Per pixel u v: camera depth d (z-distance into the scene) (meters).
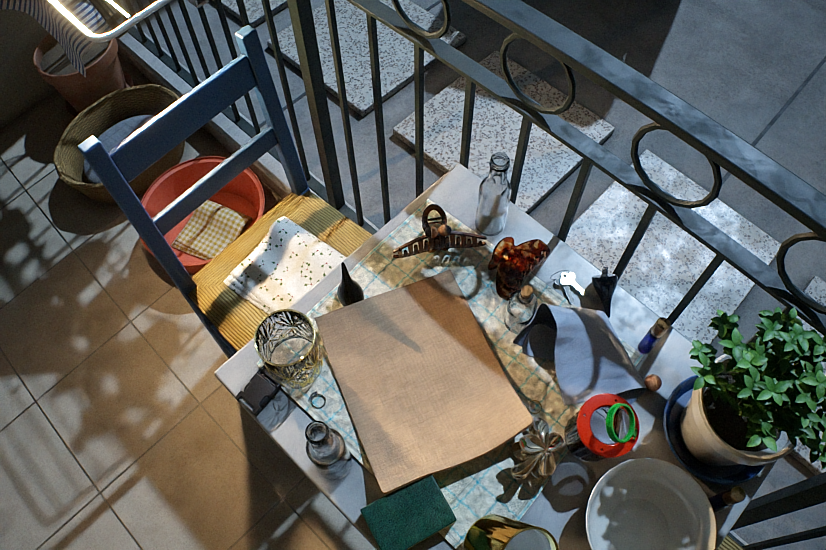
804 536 1.067
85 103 2.024
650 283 1.742
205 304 1.275
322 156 1.552
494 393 0.878
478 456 0.815
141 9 1.873
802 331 0.649
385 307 0.937
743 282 1.738
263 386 0.887
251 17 2.285
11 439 1.591
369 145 2.021
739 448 0.747
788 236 1.841
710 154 0.678
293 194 1.397
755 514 1.130
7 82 2.019
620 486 0.814
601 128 2.003
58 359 1.696
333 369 0.903
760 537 1.448
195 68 2.208
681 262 1.771
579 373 0.894
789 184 0.651
